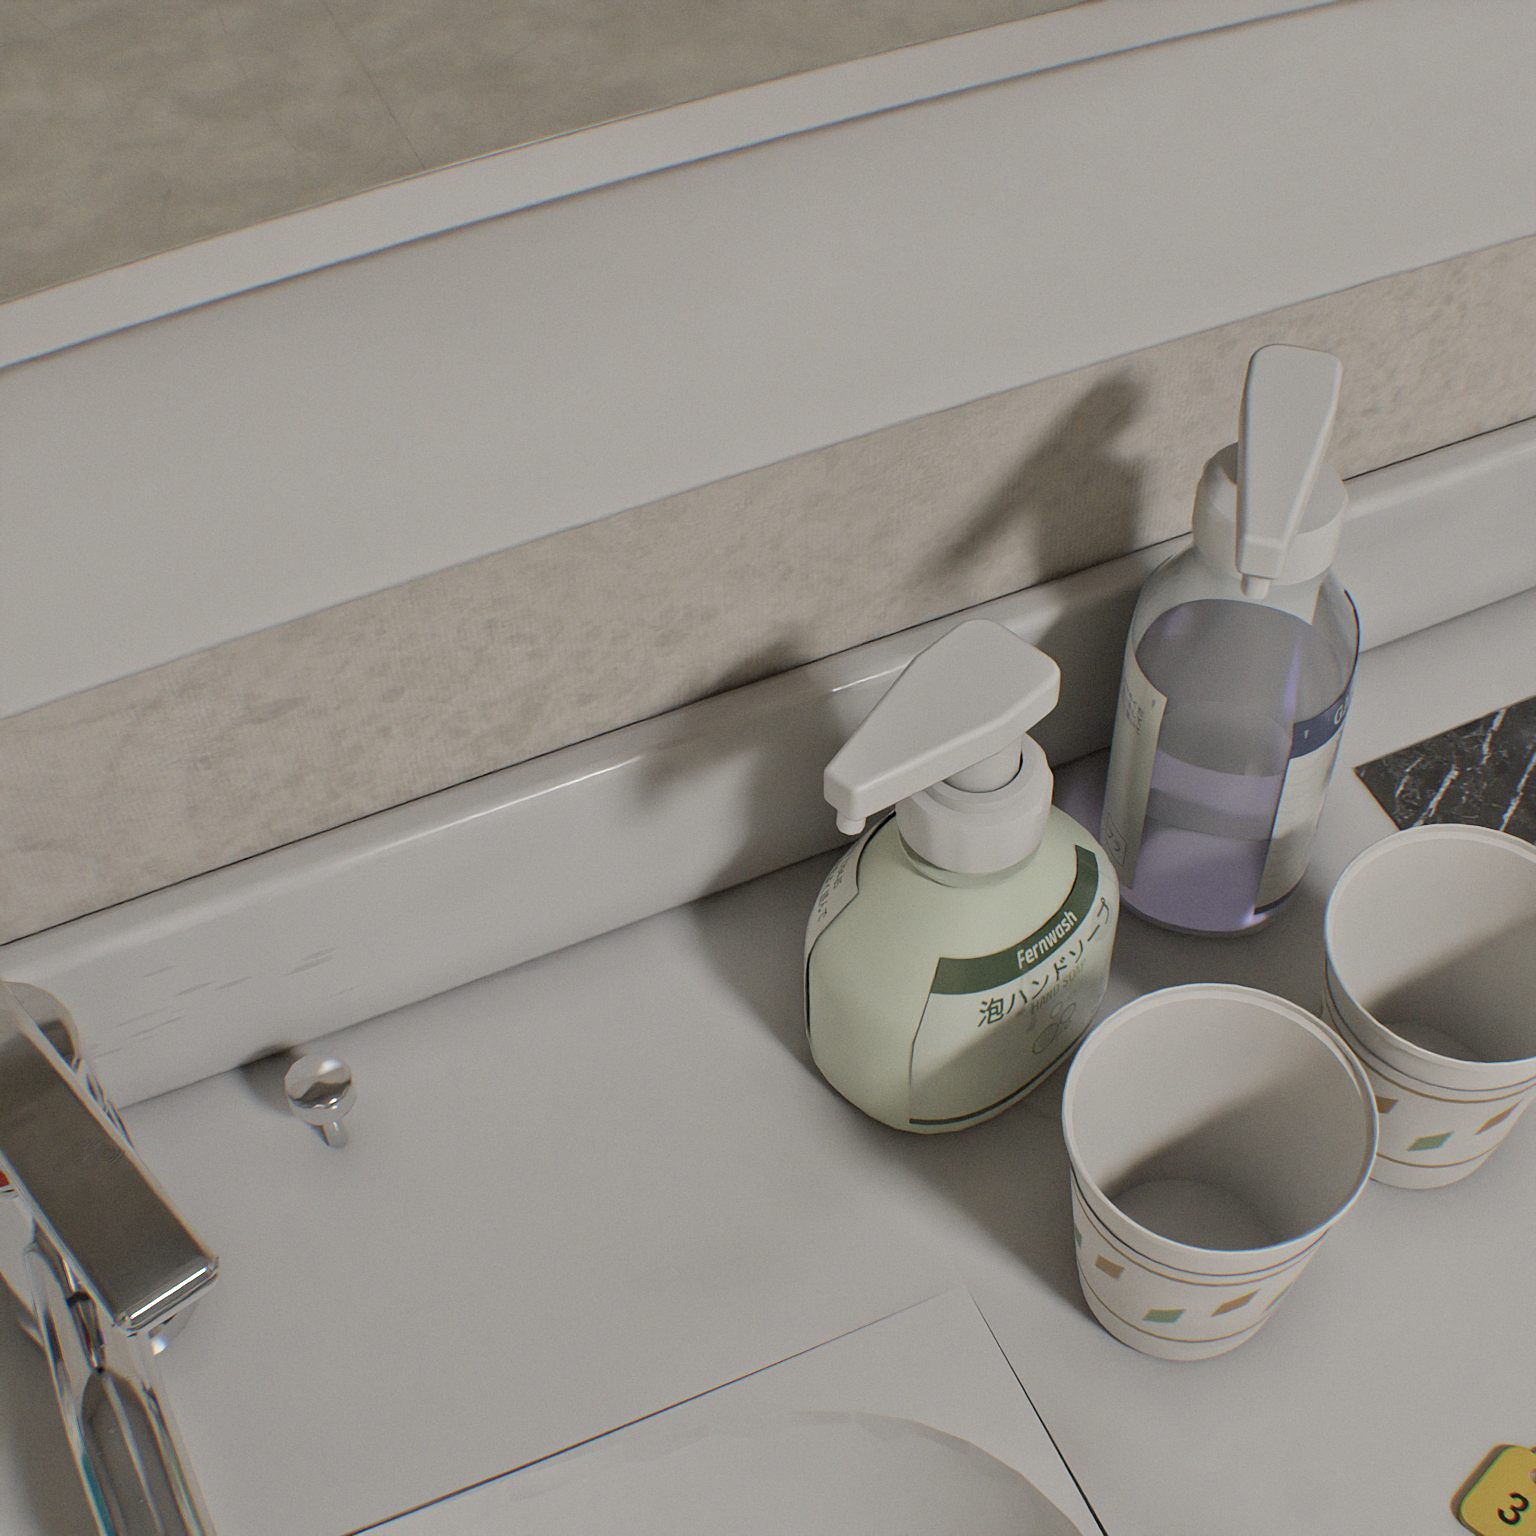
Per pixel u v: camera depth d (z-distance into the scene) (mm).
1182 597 628
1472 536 687
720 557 576
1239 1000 538
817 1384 558
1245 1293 518
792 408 348
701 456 347
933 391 358
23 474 295
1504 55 356
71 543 307
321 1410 554
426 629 550
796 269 328
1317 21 334
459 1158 600
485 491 333
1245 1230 577
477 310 309
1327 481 551
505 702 581
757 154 309
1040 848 566
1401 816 666
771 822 639
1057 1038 595
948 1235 584
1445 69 353
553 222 303
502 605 556
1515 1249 577
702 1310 572
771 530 577
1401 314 621
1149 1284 521
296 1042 619
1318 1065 535
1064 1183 593
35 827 540
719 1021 627
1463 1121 550
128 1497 459
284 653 536
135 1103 609
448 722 577
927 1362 561
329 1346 565
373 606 537
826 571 597
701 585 581
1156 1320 537
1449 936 592
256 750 555
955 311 347
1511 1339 560
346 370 306
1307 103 346
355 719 562
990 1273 577
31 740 520
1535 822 664
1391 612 698
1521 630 716
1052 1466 543
